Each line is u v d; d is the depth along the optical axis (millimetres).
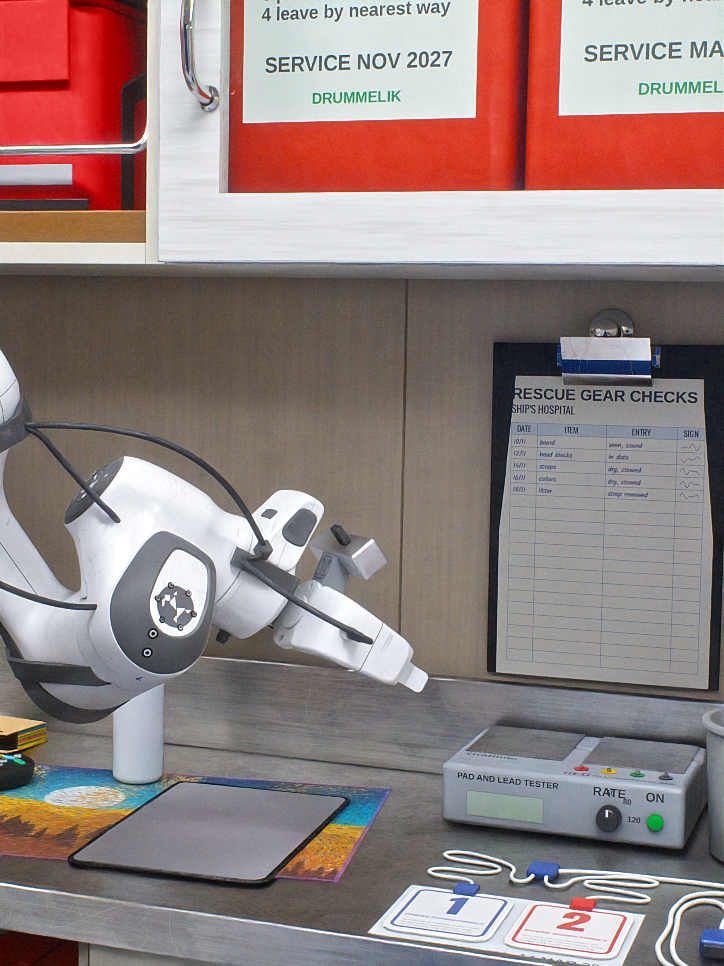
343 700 1714
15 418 1231
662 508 1594
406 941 1195
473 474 1671
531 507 1637
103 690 1280
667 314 1592
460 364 1665
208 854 1406
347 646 1312
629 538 1607
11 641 1324
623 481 1604
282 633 1393
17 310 1829
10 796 1578
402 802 1585
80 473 1820
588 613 1627
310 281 1711
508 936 1231
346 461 1715
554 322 1630
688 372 1576
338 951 1209
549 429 1625
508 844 1463
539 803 1476
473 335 1658
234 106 1380
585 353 1592
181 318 1763
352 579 1725
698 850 1456
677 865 1414
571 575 1629
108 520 1270
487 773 1491
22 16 1442
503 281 1643
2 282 1832
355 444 1710
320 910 1289
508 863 1401
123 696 1291
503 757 1526
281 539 1344
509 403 1636
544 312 1632
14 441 1233
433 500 1687
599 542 1617
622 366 1584
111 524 1270
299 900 1310
